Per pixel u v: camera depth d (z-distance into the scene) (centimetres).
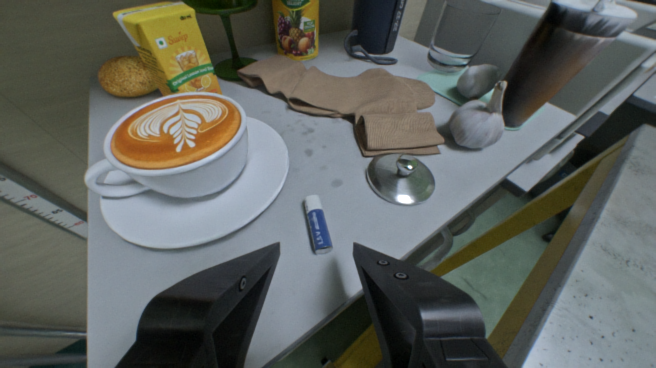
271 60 33.5
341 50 41.6
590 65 32.5
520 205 130.9
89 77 32.1
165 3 20.6
